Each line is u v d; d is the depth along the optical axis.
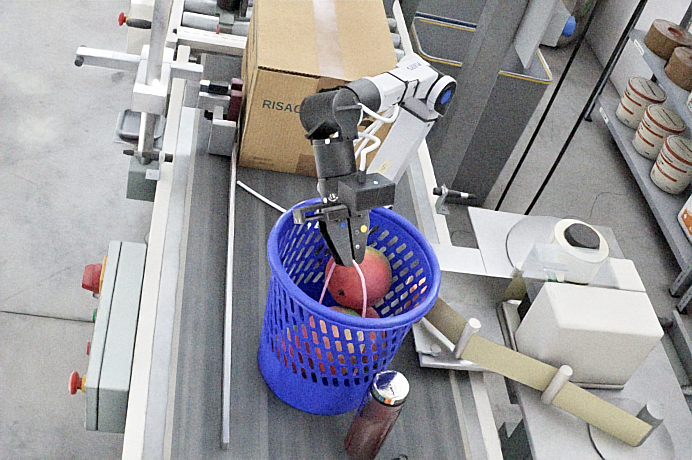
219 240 1.503
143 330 1.309
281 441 1.217
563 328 1.264
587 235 1.581
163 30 1.447
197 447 1.171
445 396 1.364
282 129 1.623
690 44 3.334
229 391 1.223
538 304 1.339
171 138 1.696
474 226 1.648
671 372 1.474
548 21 1.877
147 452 1.149
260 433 1.218
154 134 1.728
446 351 1.374
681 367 1.580
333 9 1.765
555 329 1.271
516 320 1.456
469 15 3.133
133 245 1.451
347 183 1.074
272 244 1.148
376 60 1.644
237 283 1.435
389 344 1.168
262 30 1.619
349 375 1.193
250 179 1.656
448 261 1.547
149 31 2.167
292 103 1.582
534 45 1.924
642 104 3.527
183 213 1.539
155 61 1.487
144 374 1.246
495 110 2.765
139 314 1.334
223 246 1.494
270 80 1.541
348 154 1.126
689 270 2.911
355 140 1.244
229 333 1.306
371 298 1.227
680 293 2.993
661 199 3.238
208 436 1.190
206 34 2.048
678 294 2.996
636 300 1.350
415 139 1.374
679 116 3.442
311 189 1.682
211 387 1.257
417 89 1.255
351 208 1.070
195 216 1.534
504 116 2.787
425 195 1.775
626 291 1.362
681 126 3.374
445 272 1.401
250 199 1.610
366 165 1.706
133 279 1.392
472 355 1.350
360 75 1.583
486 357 1.343
